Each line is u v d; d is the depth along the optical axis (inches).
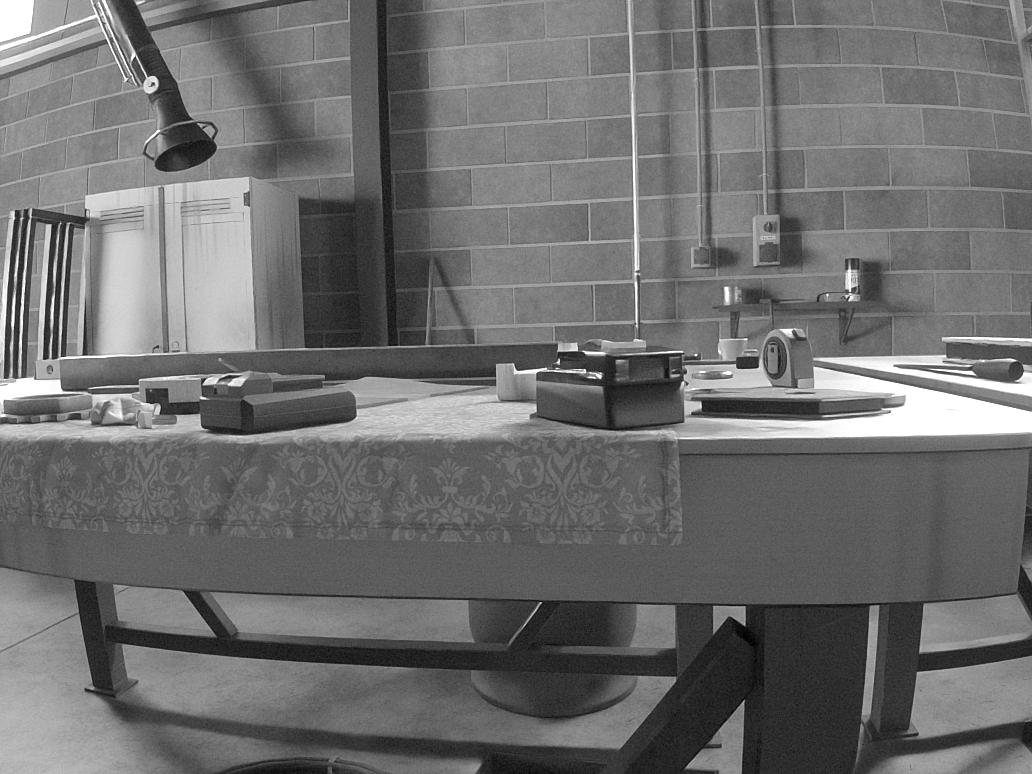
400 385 41.43
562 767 49.69
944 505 20.44
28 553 24.85
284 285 142.09
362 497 20.58
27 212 119.47
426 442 20.69
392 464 20.54
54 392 48.73
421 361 46.68
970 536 20.37
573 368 23.21
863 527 20.80
